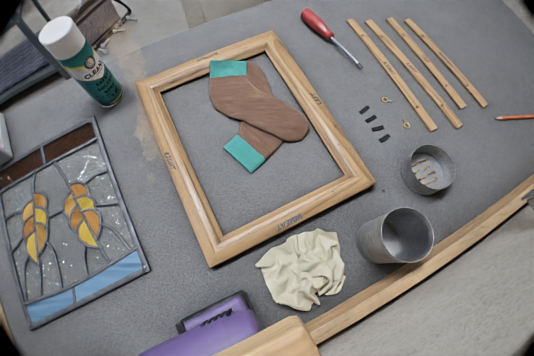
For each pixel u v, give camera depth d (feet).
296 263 1.406
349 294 1.390
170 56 1.877
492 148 1.680
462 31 2.029
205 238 1.413
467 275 1.092
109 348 1.277
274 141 1.640
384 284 1.284
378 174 1.608
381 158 1.642
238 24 1.983
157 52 1.890
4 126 1.646
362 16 2.037
